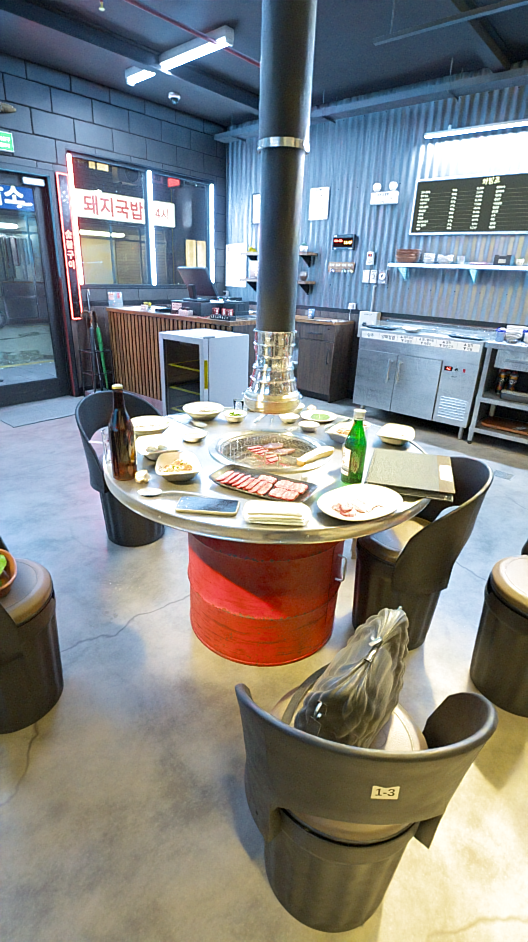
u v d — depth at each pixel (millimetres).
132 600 1884
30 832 1075
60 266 4354
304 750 608
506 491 3009
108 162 4427
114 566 2097
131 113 4412
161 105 4614
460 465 1627
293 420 1855
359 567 1662
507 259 3642
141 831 1091
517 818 1139
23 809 1122
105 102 4206
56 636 1371
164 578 2028
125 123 4400
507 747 1324
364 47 3297
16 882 979
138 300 5098
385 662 789
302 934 918
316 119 4308
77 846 1053
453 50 3263
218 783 1207
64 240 4291
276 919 941
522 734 1364
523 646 1327
